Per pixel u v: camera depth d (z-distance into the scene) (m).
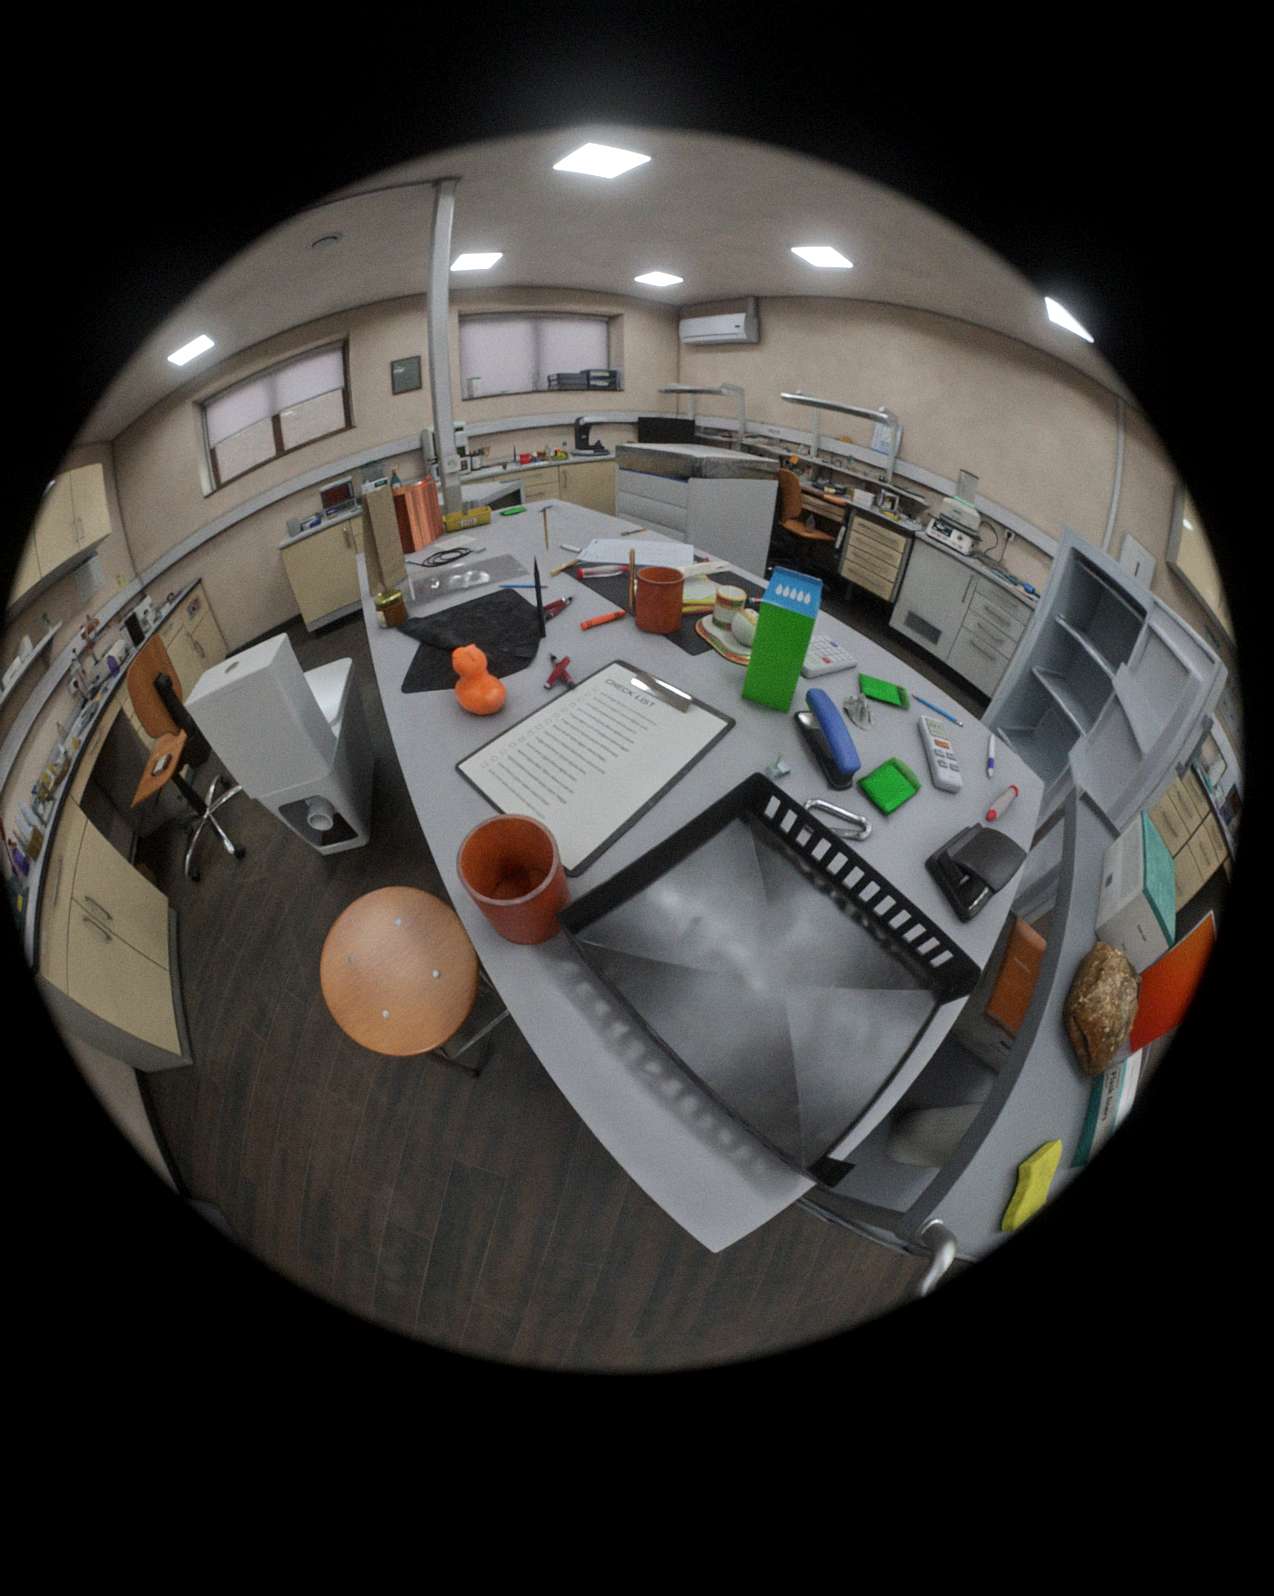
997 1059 0.338
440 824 0.455
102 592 0.810
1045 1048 0.153
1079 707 0.862
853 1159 0.320
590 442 3.220
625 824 0.456
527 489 2.702
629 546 1.090
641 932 0.368
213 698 0.694
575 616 0.787
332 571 2.217
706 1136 0.227
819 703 0.517
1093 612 0.747
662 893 0.397
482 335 2.062
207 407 0.976
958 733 0.565
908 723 0.580
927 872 0.392
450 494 1.362
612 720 0.570
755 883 0.400
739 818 0.458
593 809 0.468
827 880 0.395
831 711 0.506
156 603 1.560
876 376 1.609
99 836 0.516
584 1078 0.271
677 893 0.396
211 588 1.941
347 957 0.569
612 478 3.009
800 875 0.403
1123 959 0.122
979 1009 0.381
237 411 1.243
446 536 1.280
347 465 2.133
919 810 0.458
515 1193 0.556
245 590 2.196
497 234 0.740
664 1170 0.205
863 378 1.707
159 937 0.702
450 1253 0.343
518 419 2.671
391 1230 0.355
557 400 2.746
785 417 2.502
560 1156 0.658
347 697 1.290
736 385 2.641
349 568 2.289
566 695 0.608
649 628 0.733
